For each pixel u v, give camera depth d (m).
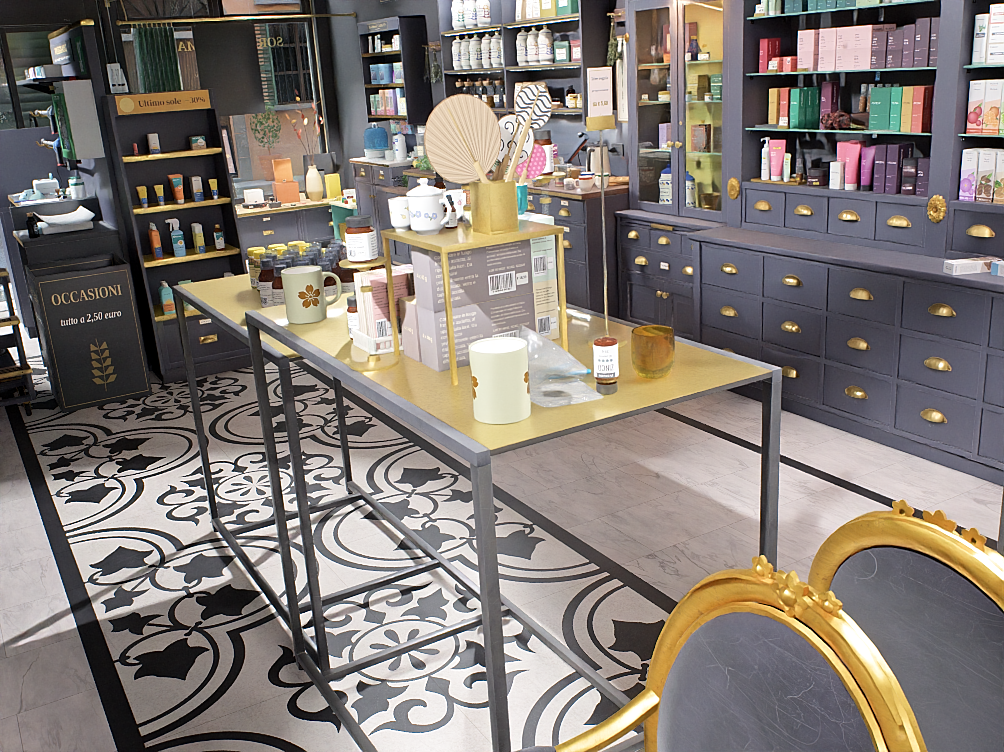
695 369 1.808
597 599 3.074
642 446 4.254
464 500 3.840
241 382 5.538
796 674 1.180
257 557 3.491
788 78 4.763
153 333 5.494
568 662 2.691
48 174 6.659
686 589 3.098
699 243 4.781
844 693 1.138
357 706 2.632
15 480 4.339
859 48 4.082
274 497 2.636
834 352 4.197
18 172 6.564
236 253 5.656
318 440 4.576
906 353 3.877
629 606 3.023
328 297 2.596
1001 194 3.666
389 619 3.040
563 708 2.568
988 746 1.364
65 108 5.327
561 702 2.592
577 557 3.342
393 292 1.985
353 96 9.583
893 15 4.206
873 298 3.960
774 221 4.647
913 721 1.085
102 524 3.841
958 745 1.416
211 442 4.642
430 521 3.681
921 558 1.353
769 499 1.852
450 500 3.848
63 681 2.831
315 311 2.335
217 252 5.599
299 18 9.720
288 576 2.713
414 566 3.235
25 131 6.528
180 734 2.566
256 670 2.822
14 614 3.216
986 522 3.395
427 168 7.322
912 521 1.356
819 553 1.537
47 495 4.154
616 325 2.140
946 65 3.705
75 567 3.507
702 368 1.811
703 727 1.309
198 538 3.668
